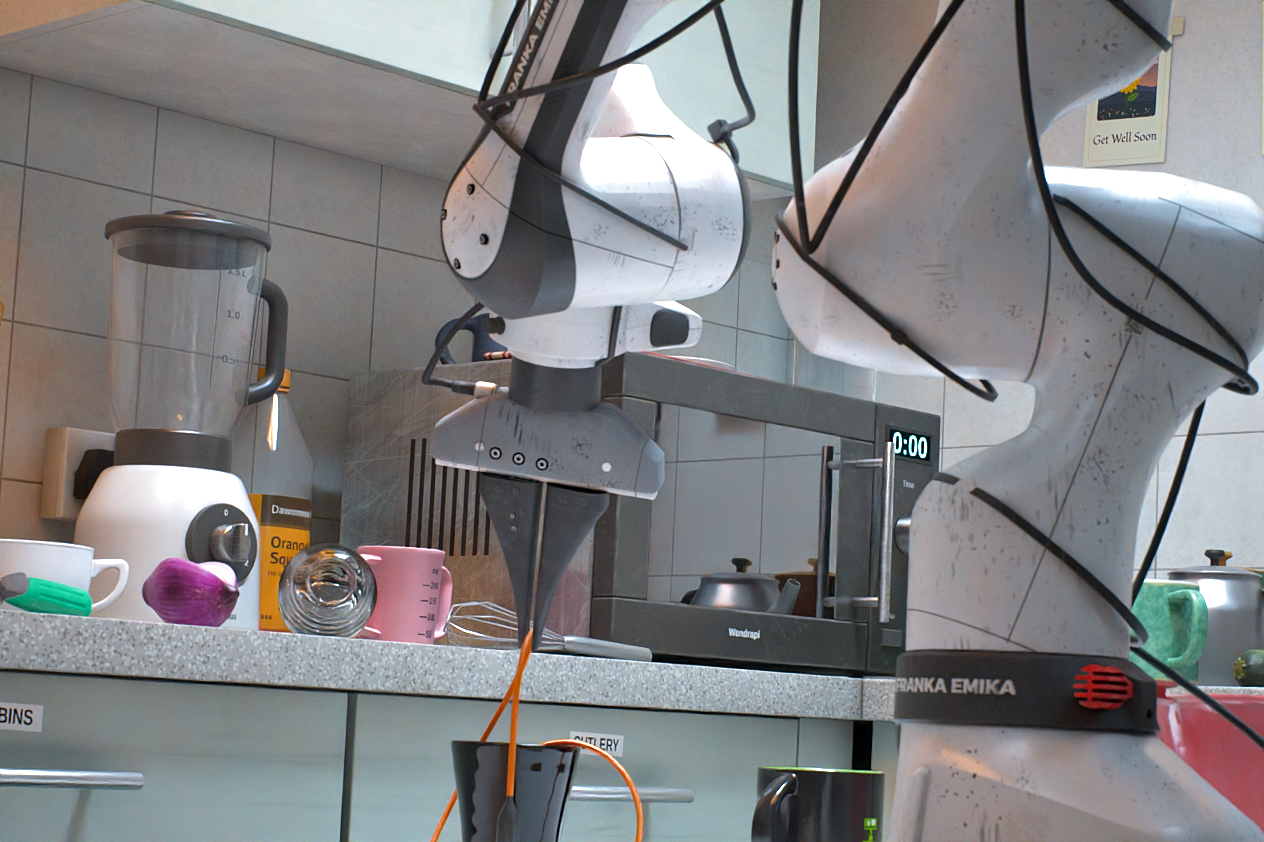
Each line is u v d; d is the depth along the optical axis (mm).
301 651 1878
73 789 1757
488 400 1584
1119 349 1237
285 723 1897
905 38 3209
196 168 2597
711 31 2705
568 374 1557
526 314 1417
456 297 2856
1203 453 2848
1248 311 1251
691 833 2221
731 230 1454
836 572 2553
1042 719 1200
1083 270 1221
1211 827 1168
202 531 2182
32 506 2434
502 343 1550
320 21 2307
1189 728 1665
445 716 2015
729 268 1467
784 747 2319
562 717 2111
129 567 2171
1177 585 2270
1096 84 1211
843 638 2555
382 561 2306
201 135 2604
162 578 2010
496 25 2471
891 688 2339
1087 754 1191
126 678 1795
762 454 2489
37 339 2447
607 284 1426
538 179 1377
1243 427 2818
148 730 1805
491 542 2430
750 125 2745
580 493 1589
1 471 2411
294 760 1901
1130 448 1240
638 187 1421
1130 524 1250
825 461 2560
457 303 2856
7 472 2415
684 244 1437
